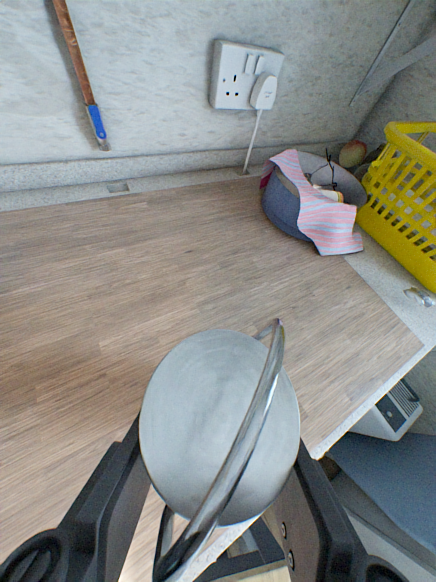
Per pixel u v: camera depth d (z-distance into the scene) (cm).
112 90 32.8
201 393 6.6
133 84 33.4
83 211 37.1
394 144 38.6
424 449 66.4
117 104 34.5
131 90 33.9
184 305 31.2
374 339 34.6
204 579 28.1
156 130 40.5
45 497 18.7
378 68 52.5
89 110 31.1
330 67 46.4
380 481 63.3
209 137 46.7
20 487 18.7
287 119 52.4
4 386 22.3
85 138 36.3
